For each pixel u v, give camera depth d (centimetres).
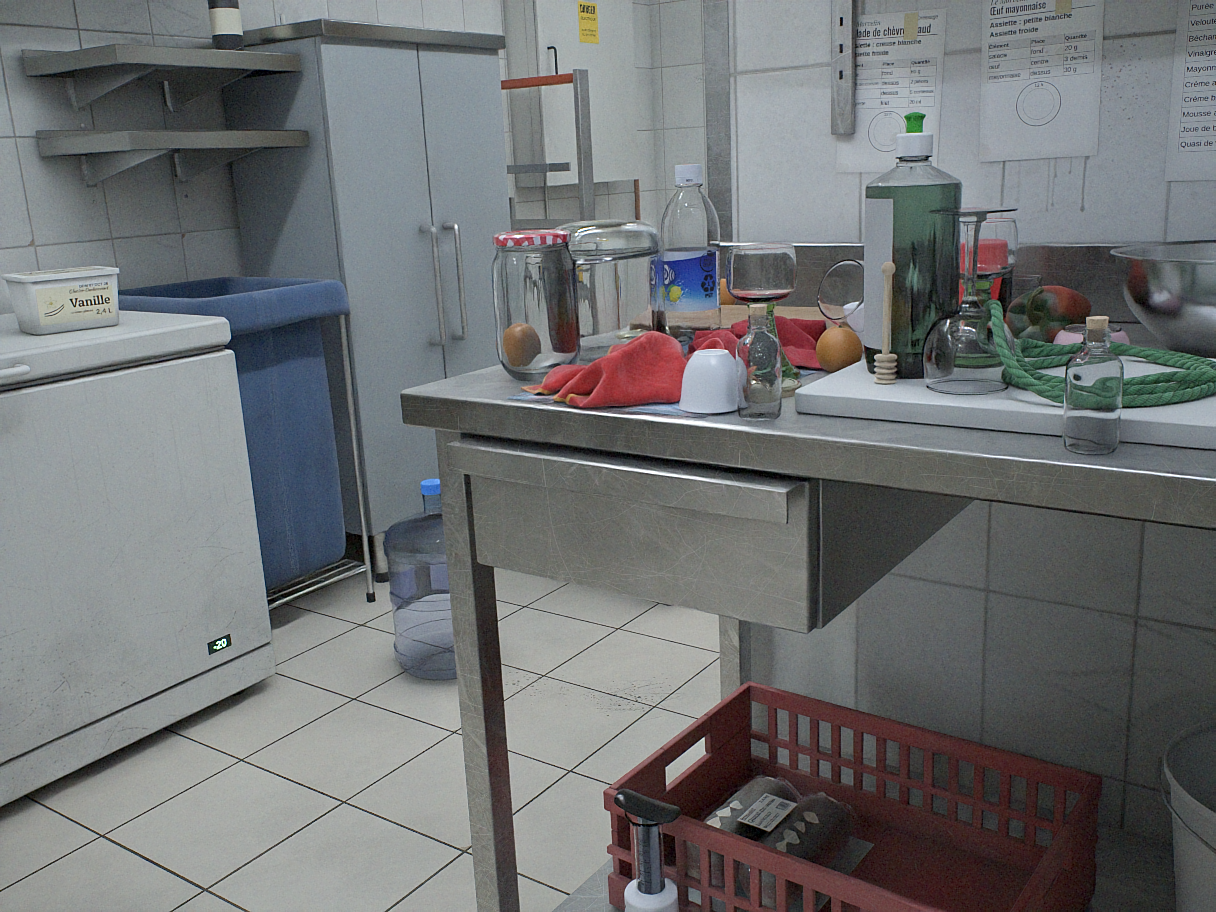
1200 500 78.2
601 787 209.6
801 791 165.2
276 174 299.2
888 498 111.9
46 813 210.5
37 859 196.3
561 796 207.2
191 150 293.4
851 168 161.2
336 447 311.0
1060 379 97.5
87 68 250.5
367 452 306.2
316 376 285.1
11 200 264.8
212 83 282.5
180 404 228.7
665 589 108.0
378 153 298.3
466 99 323.4
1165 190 139.2
